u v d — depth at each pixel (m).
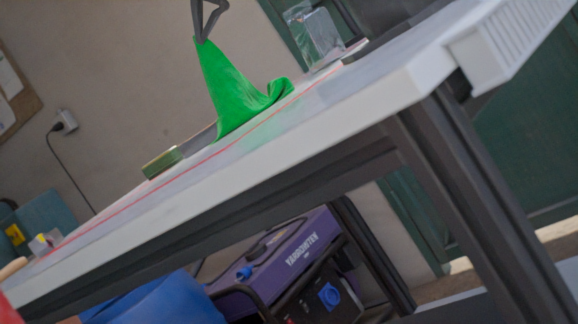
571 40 2.162
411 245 2.716
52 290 0.869
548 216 2.403
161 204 0.684
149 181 1.402
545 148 2.348
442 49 0.535
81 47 3.134
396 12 0.891
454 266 2.735
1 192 3.903
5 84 3.482
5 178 3.828
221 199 0.640
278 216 0.629
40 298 0.892
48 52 3.252
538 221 2.429
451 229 0.547
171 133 3.079
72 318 1.934
